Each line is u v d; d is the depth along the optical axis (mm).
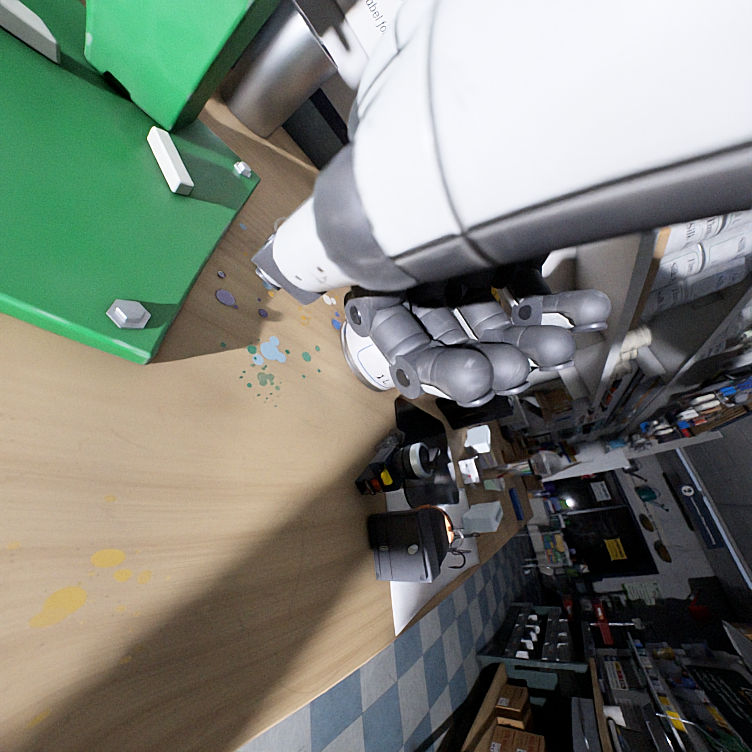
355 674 939
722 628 3326
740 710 1316
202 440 126
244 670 96
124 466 94
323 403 217
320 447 195
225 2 102
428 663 1317
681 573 3961
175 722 70
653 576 4187
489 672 1727
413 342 94
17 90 84
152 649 76
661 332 893
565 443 2815
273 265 76
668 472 4597
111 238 106
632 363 1277
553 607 2631
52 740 53
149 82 124
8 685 51
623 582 4414
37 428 74
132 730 62
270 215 250
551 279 720
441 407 478
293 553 143
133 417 104
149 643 76
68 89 100
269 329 196
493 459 691
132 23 103
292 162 341
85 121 104
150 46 111
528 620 2513
